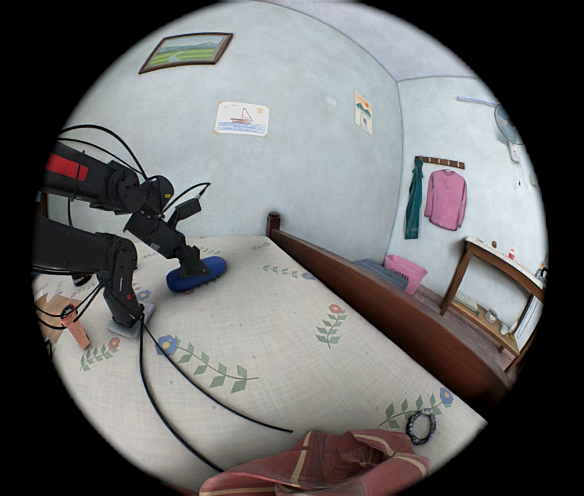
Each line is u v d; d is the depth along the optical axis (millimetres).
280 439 67
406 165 1238
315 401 112
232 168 647
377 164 1090
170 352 131
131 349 100
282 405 106
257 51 297
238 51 257
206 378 118
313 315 257
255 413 92
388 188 1289
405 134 1083
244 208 762
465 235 747
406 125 1009
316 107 662
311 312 264
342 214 1102
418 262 1309
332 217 1066
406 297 224
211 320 209
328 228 1087
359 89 677
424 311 181
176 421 52
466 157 498
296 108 624
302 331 219
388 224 1516
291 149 737
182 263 194
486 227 492
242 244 575
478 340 402
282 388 127
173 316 190
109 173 69
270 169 738
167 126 378
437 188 930
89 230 288
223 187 666
